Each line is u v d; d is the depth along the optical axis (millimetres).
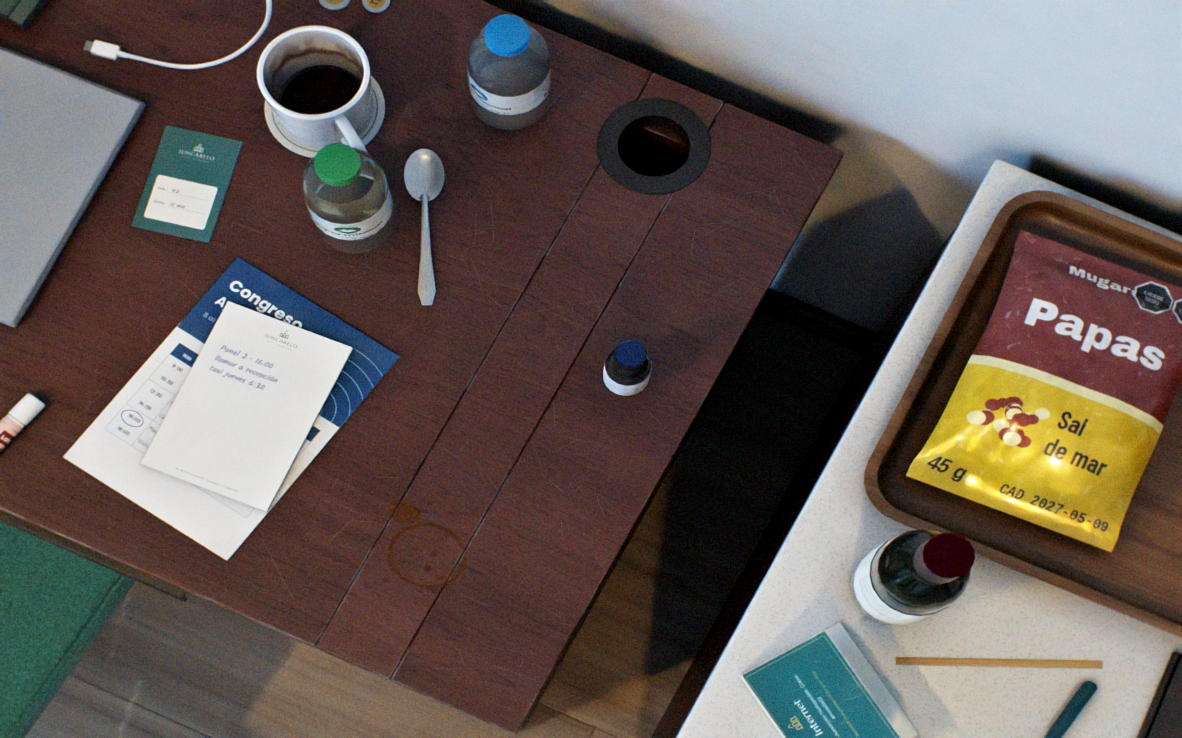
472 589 1818
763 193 1887
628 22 1917
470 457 1839
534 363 1856
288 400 1838
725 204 1885
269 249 1871
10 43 1903
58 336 1854
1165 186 1758
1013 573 1728
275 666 2546
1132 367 1702
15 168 1860
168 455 1828
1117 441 1695
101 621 2100
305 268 1868
